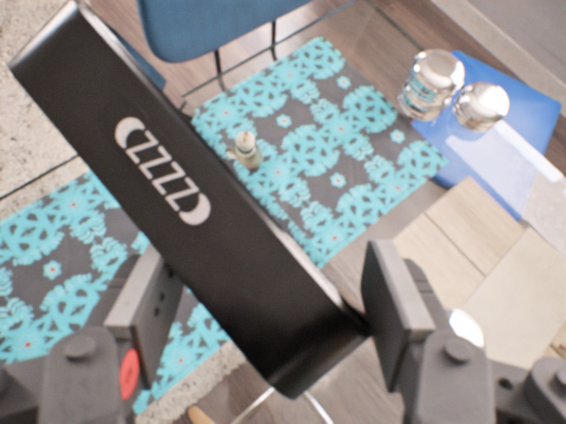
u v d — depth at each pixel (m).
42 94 0.103
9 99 1.345
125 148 0.099
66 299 0.444
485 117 0.556
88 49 0.101
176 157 0.097
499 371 0.075
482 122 0.562
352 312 0.094
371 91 0.593
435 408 0.063
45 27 0.106
